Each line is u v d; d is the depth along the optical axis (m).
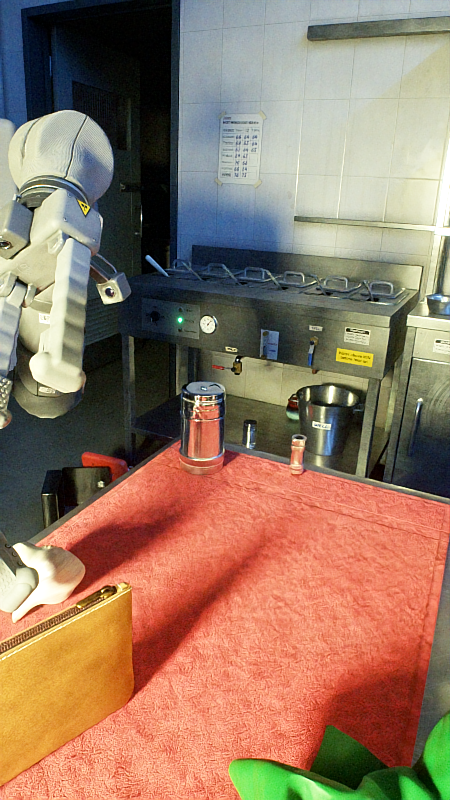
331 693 0.399
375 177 2.232
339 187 2.309
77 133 0.490
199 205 2.626
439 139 2.084
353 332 1.814
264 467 0.730
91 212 0.449
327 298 1.975
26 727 0.315
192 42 2.399
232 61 2.346
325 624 0.465
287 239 2.482
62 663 0.325
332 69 2.178
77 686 0.337
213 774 0.338
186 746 0.355
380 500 0.662
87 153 0.499
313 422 2.156
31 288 0.474
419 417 1.876
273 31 2.233
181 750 0.352
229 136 2.453
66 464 2.496
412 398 1.867
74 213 0.432
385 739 0.364
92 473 2.147
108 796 0.321
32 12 2.707
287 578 0.520
